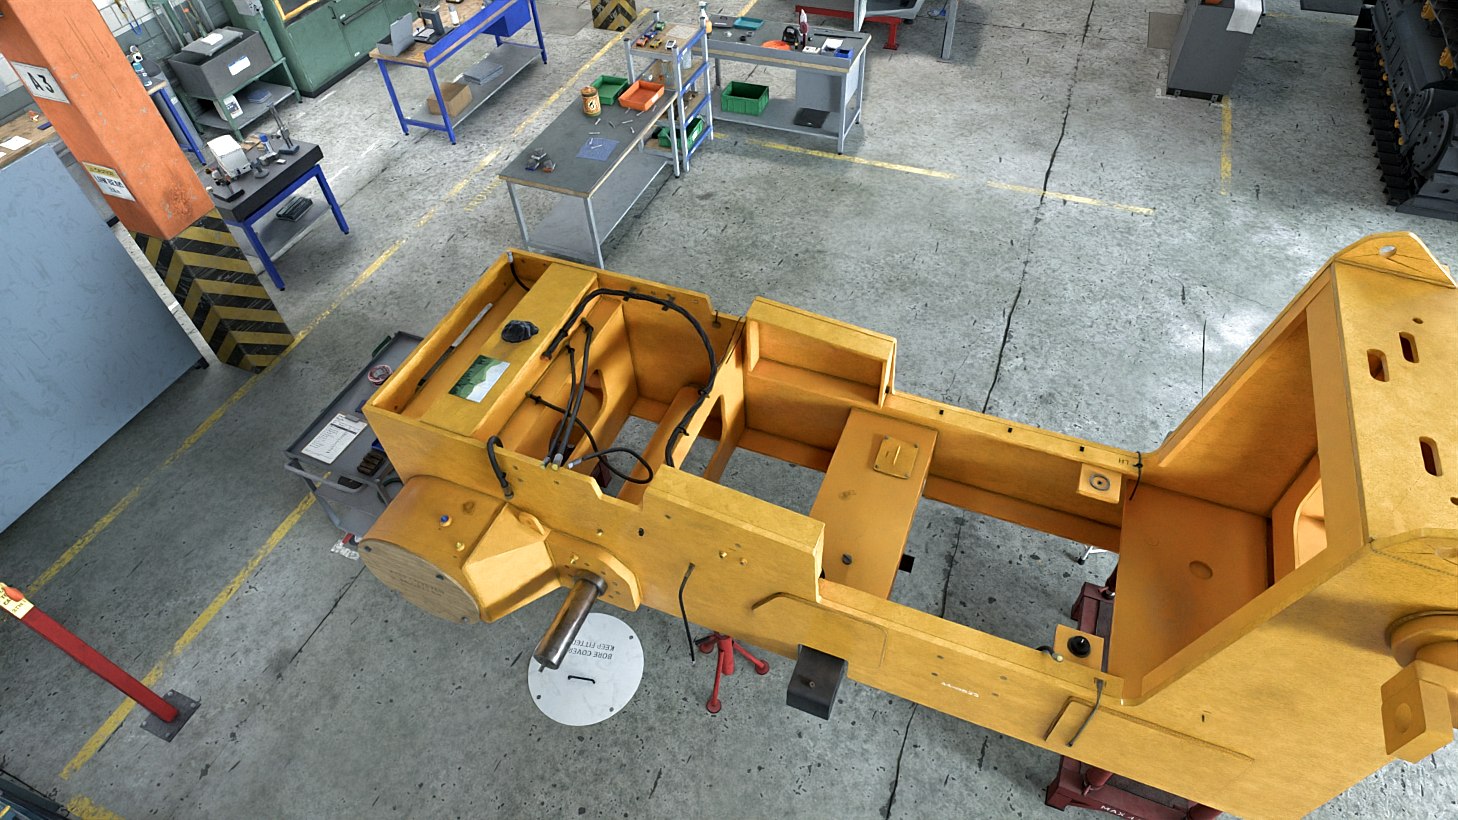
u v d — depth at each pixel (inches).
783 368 163.56
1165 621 131.59
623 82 283.25
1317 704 98.97
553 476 134.24
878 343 148.52
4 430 198.70
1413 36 295.81
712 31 299.05
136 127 192.59
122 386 223.38
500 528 145.19
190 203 209.71
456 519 145.96
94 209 205.29
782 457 177.86
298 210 274.33
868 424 162.45
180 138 328.02
